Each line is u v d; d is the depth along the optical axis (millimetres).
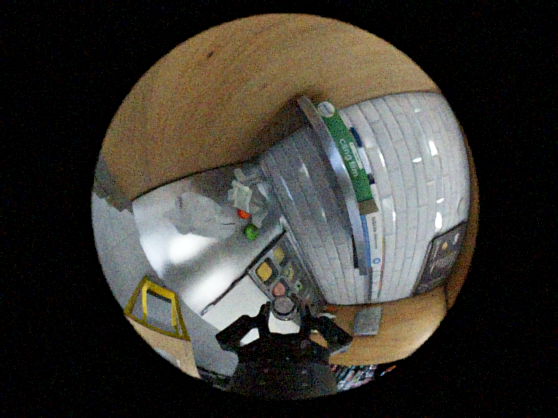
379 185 434
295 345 53
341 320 691
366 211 301
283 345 57
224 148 386
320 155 527
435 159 197
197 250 370
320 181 578
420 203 325
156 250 230
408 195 360
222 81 106
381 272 551
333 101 305
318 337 602
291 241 775
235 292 414
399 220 421
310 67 127
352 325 577
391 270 510
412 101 146
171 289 238
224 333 60
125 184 102
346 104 338
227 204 535
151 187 242
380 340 257
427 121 143
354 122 382
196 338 456
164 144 154
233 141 372
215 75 84
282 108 290
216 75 85
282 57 90
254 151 586
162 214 283
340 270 719
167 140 152
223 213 508
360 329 451
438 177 213
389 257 501
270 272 659
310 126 450
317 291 884
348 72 136
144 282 314
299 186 650
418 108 143
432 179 245
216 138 293
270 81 156
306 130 506
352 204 285
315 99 278
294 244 792
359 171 290
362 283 662
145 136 84
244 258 531
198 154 312
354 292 731
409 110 189
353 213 292
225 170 559
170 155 207
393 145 330
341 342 51
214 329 711
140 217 198
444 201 209
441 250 229
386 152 361
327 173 545
